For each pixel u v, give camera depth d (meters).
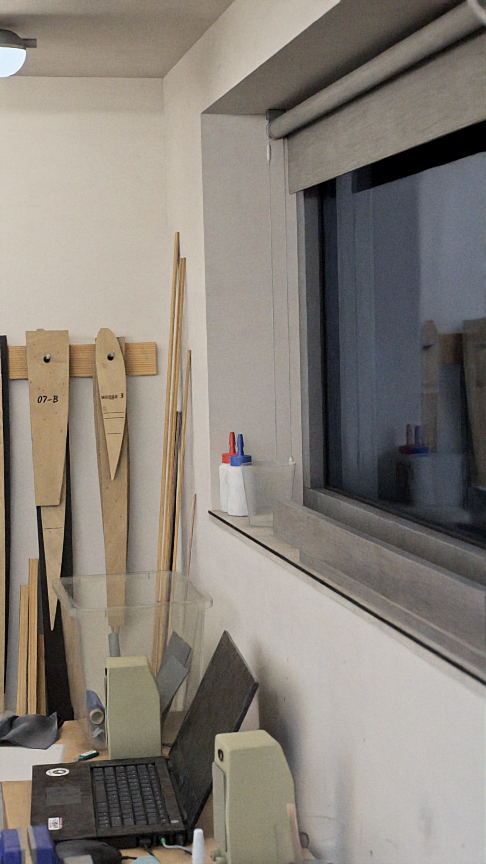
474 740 1.488
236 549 2.617
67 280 3.152
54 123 3.121
